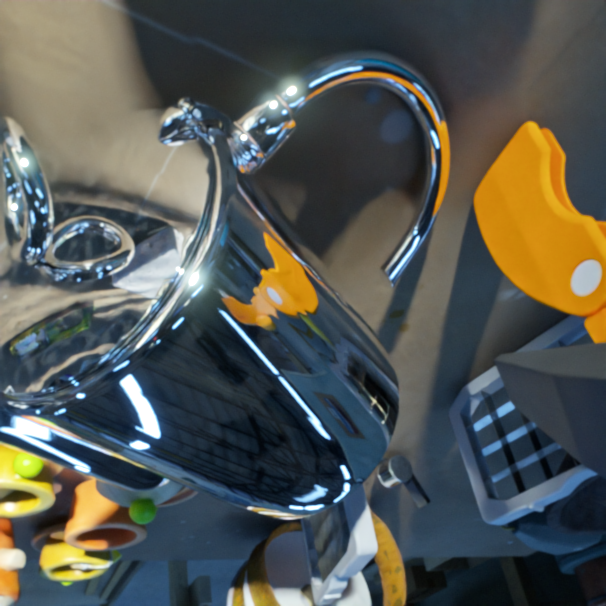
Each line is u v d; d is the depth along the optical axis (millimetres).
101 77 184
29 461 319
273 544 562
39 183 142
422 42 193
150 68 184
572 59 208
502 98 216
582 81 216
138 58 181
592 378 63
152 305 144
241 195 156
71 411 155
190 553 597
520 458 537
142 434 171
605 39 203
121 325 146
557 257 206
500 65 205
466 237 275
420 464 505
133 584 3224
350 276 284
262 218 165
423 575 3392
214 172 155
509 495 626
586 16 195
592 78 216
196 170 154
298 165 225
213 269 147
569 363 69
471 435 392
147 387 154
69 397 152
